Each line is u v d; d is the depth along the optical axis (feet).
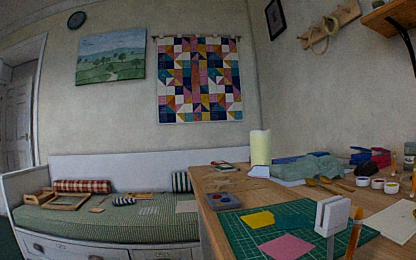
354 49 2.163
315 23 2.910
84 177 5.016
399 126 1.561
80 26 5.094
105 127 5.264
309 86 3.463
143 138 5.423
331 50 2.677
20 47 4.676
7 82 7.596
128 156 5.222
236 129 5.795
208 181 2.050
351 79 2.355
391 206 0.744
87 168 5.036
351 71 2.325
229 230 0.930
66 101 5.068
